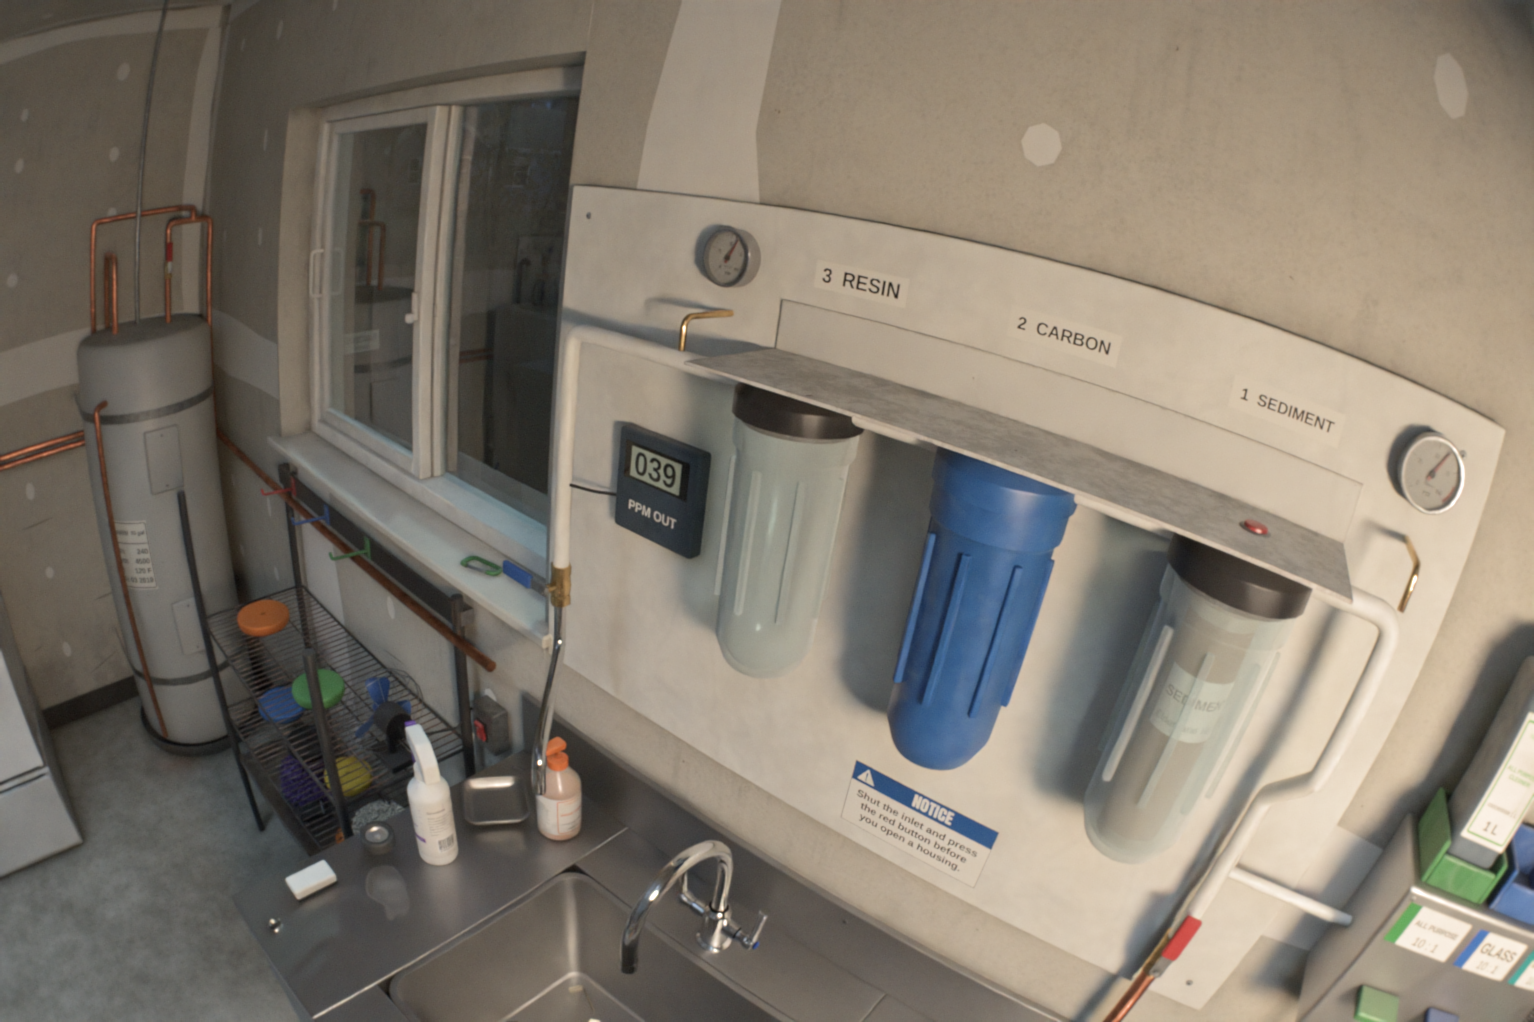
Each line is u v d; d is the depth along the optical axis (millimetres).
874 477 852
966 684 700
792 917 1122
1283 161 525
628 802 1291
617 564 1141
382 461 1763
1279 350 566
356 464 1830
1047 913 846
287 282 1787
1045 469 602
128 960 1464
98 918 1536
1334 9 433
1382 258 492
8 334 1650
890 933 1013
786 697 1009
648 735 1232
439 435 1684
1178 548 566
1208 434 623
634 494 1047
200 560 2160
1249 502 613
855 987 1057
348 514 1741
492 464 4076
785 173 836
